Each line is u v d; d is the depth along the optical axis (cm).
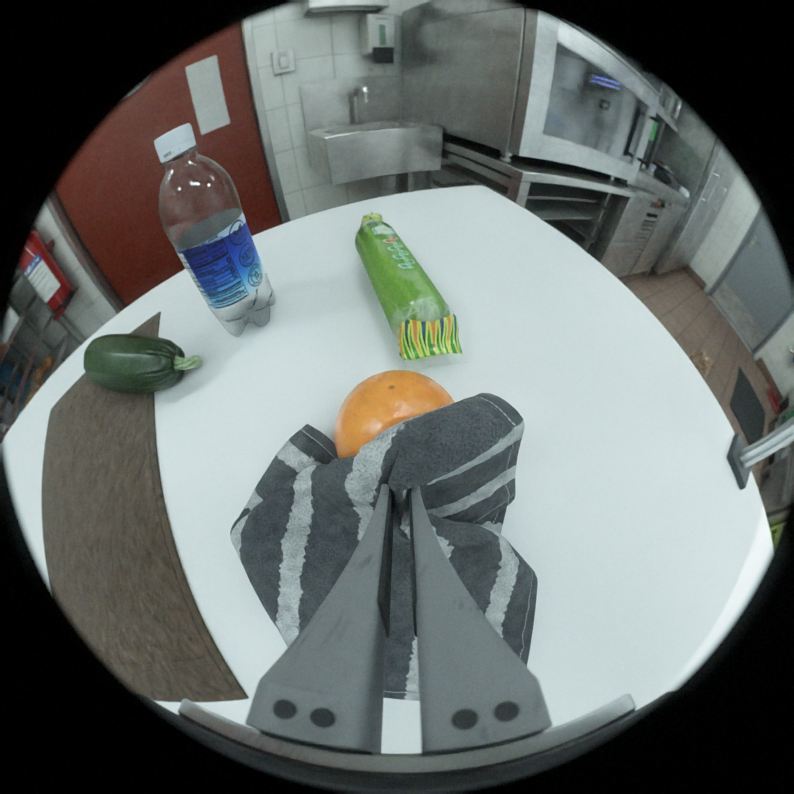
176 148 9.7
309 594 13.9
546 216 86.9
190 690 8.2
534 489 18.6
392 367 24.1
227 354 25.3
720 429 19.6
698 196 80.7
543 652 12.0
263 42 29.2
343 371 23.9
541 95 33.7
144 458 18.9
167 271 90.7
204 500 17.9
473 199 43.9
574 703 8.6
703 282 174.4
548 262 33.2
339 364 24.3
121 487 17.1
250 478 19.1
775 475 54.0
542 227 39.3
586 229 106.2
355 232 36.4
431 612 5.1
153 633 10.4
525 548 16.4
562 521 17.2
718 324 149.7
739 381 113.6
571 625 12.9
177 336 27.1
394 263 23.5
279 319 27.4
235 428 21.2
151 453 19.2
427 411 13.7
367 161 67.1
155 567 13.9
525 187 56.4
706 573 11.7
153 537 15.3
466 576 14.2
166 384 20.4
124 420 20.8
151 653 9.1
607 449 19.8
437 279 30.2
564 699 9.1
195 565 15.0
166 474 18.7
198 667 9.9
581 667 10.6
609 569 14.7
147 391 20.6
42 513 12.3
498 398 13.0
